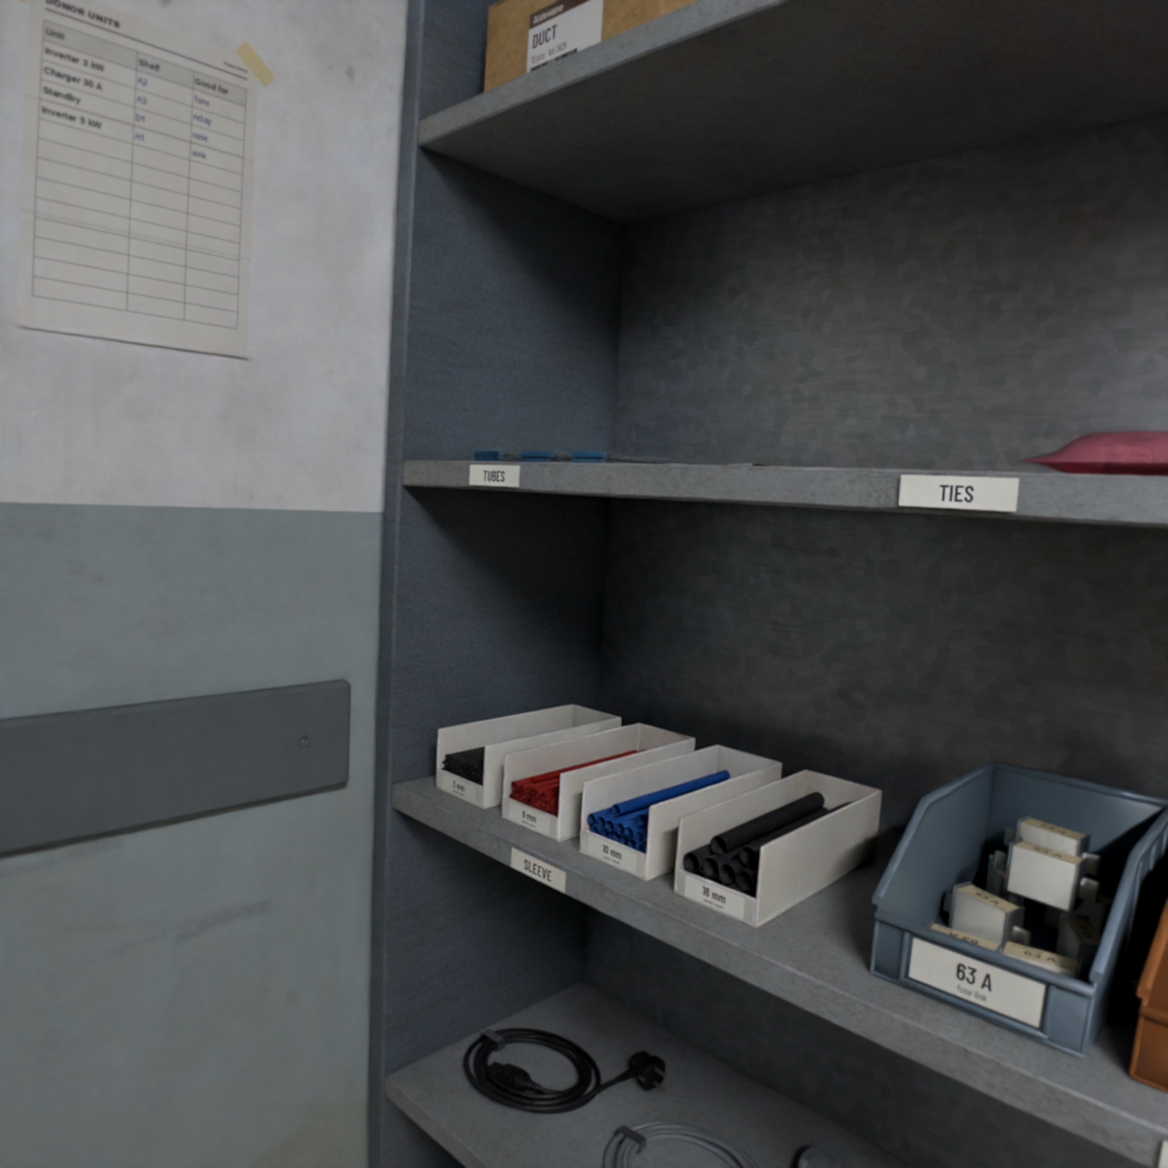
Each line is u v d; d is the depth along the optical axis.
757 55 0.707
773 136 0.866
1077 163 0.794
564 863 0.817
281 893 0.971
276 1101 0.991
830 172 0.950
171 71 0.794
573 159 0.960
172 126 0.801
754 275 1.047
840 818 0.797
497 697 1.113
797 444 1.015
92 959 0.829
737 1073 1.086
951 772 0.899
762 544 1.052
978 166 0.858
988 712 0.871
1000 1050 0.549
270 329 0.895
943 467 0.896
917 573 0.919
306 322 0.923
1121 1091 0.508
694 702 1.130
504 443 1.077
